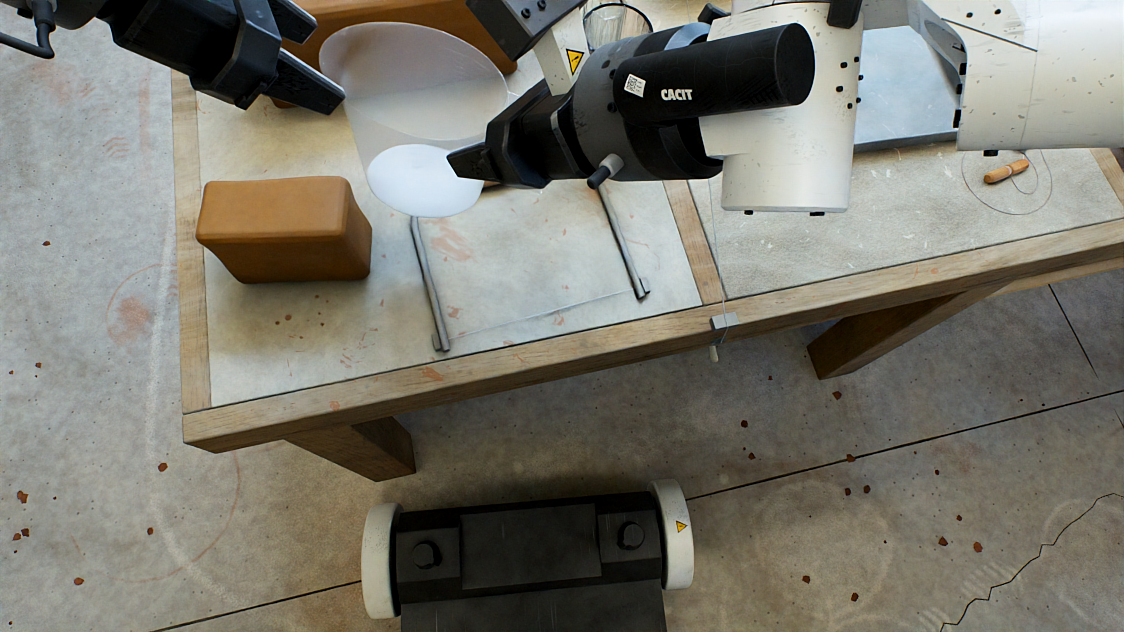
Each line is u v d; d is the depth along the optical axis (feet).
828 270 2.452
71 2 1.016
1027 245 2.545
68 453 4.376
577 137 1.381
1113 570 4.474
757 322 2.395
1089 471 4.711
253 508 4.317
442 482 4.441
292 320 2.270
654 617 3.707
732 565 4.353
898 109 2.722
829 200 1.045
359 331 2.269
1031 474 4.680
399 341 2.264
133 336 4.683
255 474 4.394
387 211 2.440
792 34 0.910
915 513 4.539
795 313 2.403
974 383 4.903
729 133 1.089
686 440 4.633
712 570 4.335
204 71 1.200
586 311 2.341
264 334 2.247
